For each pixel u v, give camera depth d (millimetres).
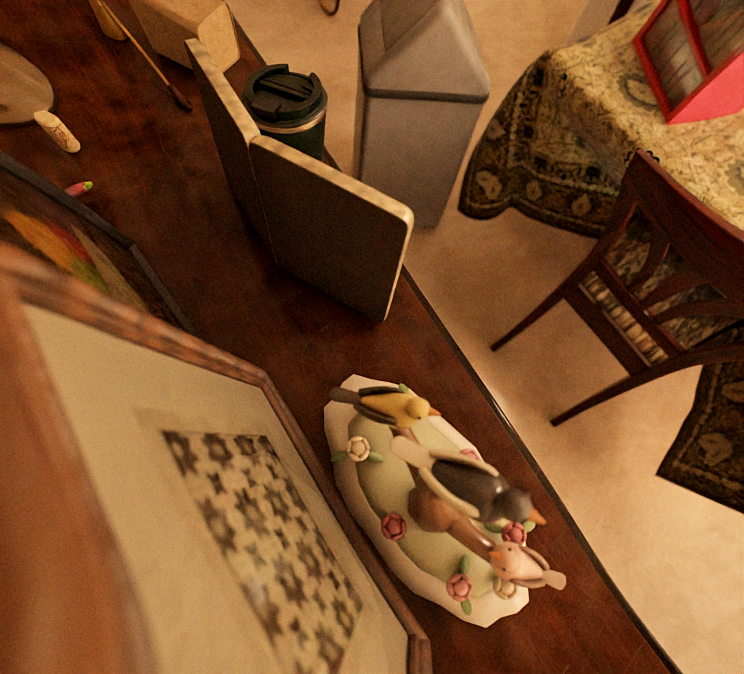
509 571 275
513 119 1226
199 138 550
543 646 357
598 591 379
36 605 97
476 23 2364
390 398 301
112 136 539
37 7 602
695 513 1361
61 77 566
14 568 100
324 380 435
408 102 1159
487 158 1374
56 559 101
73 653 96
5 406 114
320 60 2085
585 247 1763
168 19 542
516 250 1719
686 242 717
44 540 102
